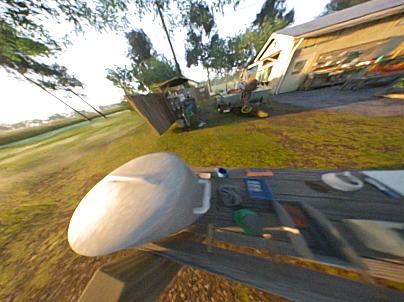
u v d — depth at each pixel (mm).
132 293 159
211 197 460
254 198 547
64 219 1320
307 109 2913
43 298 758
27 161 3650
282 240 404
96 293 150
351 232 375
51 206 1568
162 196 167
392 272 294
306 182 566
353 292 174
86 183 1908
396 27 3421
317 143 1622
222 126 3059
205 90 9386
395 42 3689
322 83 4741
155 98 3180
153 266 207
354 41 3784
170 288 685
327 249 351
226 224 471
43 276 867
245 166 1498
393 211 401
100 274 167
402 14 3209
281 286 174
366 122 1842
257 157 1612
